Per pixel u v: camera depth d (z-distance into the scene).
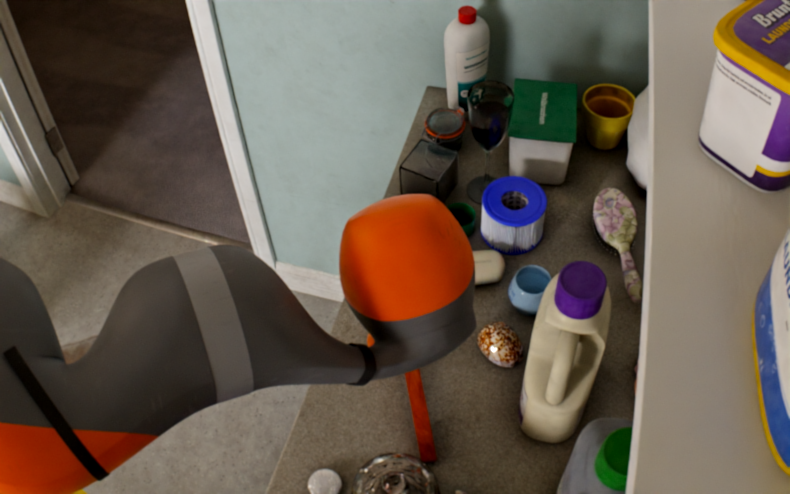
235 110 1.710
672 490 0.347
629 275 1.049
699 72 0.660
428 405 0.932
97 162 2.560
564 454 0.861
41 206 2.292
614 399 0.925
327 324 2.014
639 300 1.012
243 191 1.877
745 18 0.528
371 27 1.463
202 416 1.753
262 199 1.904
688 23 0.726
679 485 0.349
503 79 1.453
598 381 0.951
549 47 1.380
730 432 0.373
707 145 0.564
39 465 0.422
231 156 1.809
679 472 0.356
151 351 0.500
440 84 1.503
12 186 2.294
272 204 1.904
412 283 0.604
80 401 0.462
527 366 0.854
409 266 0.602
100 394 0.470
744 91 0.508
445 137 1.304
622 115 1.350
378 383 0.962
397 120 1.596
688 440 0.373
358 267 0.609
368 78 1.546
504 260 1.140
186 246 2.248
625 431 0.622
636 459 0.367
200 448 1.672
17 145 2.139
